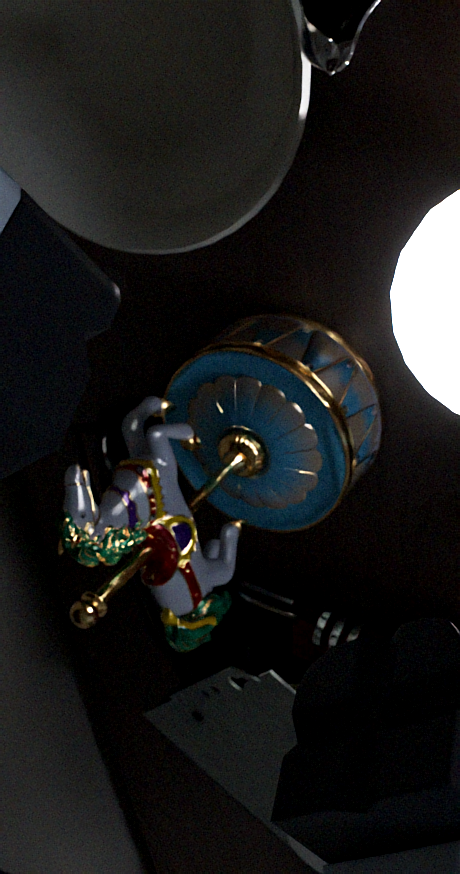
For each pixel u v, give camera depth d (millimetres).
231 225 371
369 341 405
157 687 561
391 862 95
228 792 538
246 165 376
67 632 595
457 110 347
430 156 359
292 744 451
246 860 600
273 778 488
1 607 551
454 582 438
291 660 504
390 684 98
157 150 402
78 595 555
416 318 261
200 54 375
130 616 544
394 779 90
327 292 403
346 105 364
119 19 383
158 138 400
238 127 380
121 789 645
